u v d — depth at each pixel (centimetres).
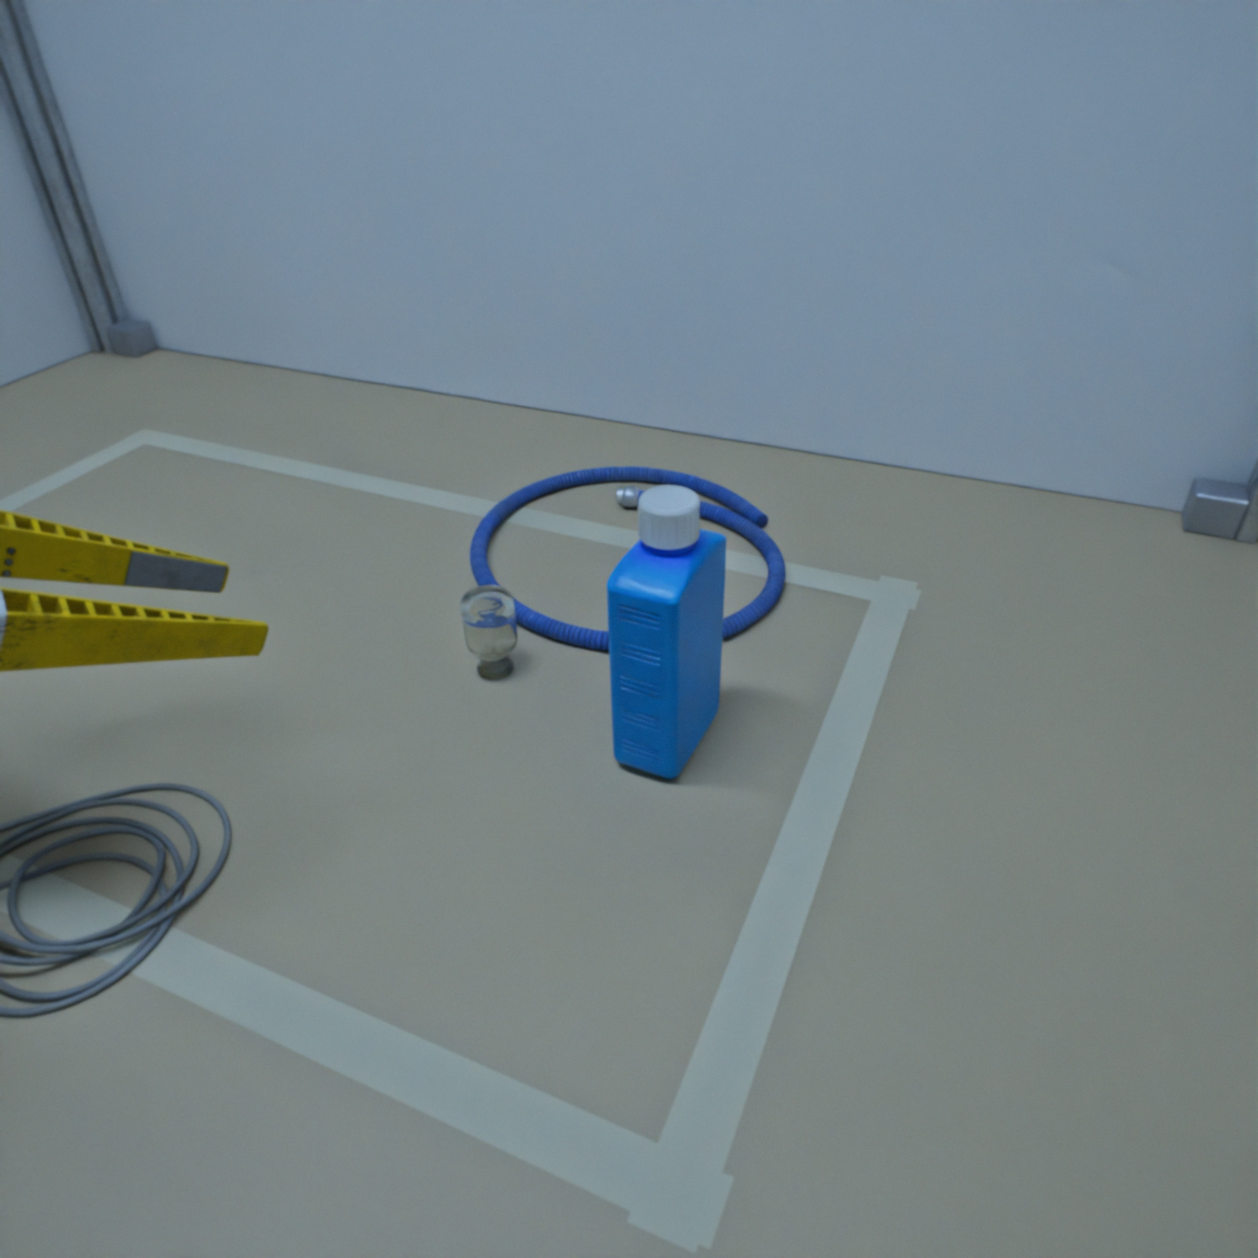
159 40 99.0
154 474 93.5
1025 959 46.8
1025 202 75.1
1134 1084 41.6
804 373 90.3
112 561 51.2
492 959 47.4
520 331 100.5
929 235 79.2
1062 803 55.2
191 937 48.8
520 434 99.6
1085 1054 42.7
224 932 49.1
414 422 102.7
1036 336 80.1
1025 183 74.4
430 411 105.1
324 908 50.2
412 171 95.4
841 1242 36.7
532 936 48.5
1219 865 51.3
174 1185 38.9
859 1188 38.3
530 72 85.2
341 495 89.0
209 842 54.1
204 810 56.2
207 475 93.1
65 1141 40.5
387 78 91.1
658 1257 36.4
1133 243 73.6
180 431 102.0
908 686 64.3
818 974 46.3
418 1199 38.3
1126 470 83.1
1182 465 81.0
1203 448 79.6
